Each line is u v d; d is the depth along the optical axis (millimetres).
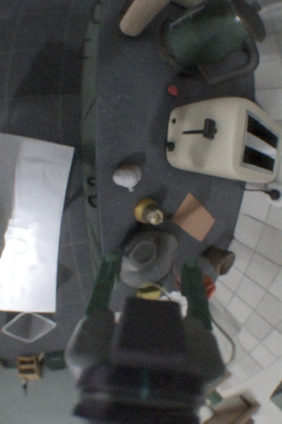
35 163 301
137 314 68
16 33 515
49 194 338
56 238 383
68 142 1037
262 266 531
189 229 520
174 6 212
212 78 258
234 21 116
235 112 198
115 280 154
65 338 1786
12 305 391
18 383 1299
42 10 482
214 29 153
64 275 1423
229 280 700
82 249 1402
